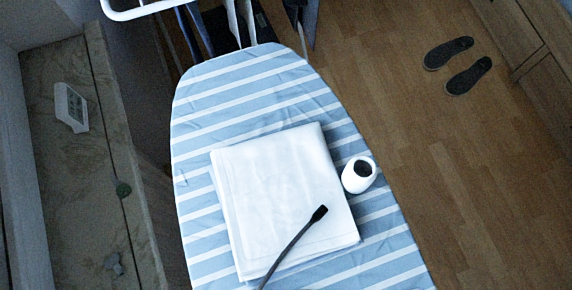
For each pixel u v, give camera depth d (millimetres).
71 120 644
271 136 637
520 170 1549
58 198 657
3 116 641
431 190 1523
